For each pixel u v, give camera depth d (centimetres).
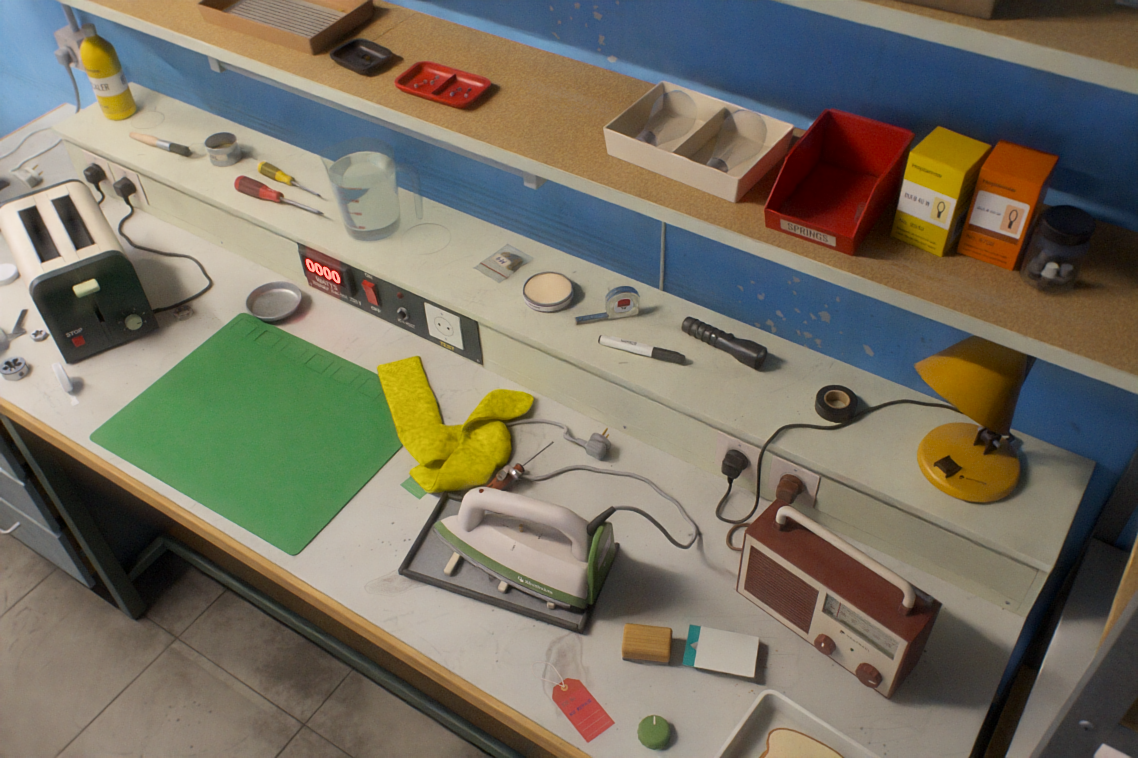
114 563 234.6
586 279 176.3
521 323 169.2
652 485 162.9
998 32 93.4
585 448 166.3
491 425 169.8
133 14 166.1
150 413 176.4
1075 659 141.5
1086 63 90.1
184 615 249.6
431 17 163.0
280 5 165.5
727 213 127.1
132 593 243.3
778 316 163.6
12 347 188.8
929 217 118.3
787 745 131.0
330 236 185.9
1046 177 111.2
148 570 258.8
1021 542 137.8
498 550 147.1
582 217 174.0
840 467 147.2
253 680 237.5
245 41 159.2
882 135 126.7
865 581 133.1
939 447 146.2
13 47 244.3
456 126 141.7
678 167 130.0
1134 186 120.0
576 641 145.2
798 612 141.0
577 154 136.5
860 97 132.0
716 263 163.8
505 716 138.7
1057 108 119.2
